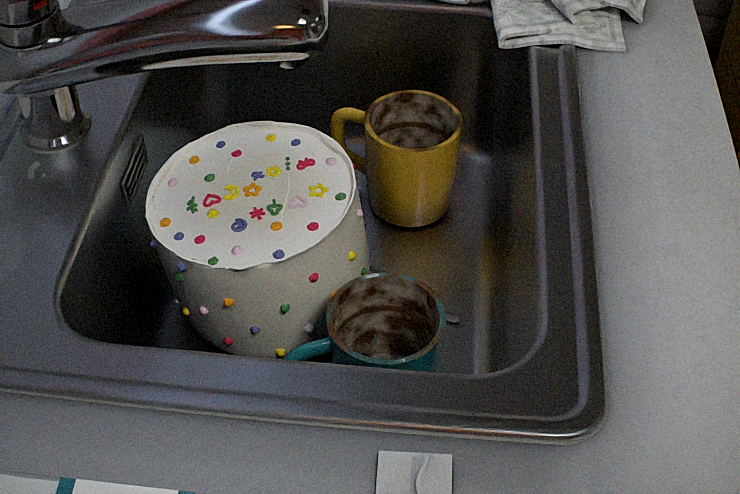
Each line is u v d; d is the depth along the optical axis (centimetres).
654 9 82.4
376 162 81.1
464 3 82.0
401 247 84.0
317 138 75.4
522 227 70.8
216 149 75.7
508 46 78.6
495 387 55.0
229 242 68.6
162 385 55.1
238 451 52.4
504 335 74.0
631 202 65.6
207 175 73.3
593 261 61.2
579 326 57.9
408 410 53.7
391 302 71.1
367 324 72.7
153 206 71.5
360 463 51.9
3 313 59.0
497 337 75.5
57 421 53.7
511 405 54.2
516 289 70.2
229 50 62.9
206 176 73.3
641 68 76.3
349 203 69.4
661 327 58.0
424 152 78.4
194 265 67.3
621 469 51.3
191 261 67.1
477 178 89.9
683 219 64.4
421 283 68.5
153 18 62.6
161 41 62.5
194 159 74.8
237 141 76.1
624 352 56.8
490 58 84.8
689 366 56.0
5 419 53.7
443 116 83.9
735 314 58.6
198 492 50.6
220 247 68.4
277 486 50.9
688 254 62.2
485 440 52.8
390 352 75.2
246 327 71.2
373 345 74.6
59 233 63.7
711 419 53.3
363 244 74.1
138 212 75.5
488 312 78.4
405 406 54.2
